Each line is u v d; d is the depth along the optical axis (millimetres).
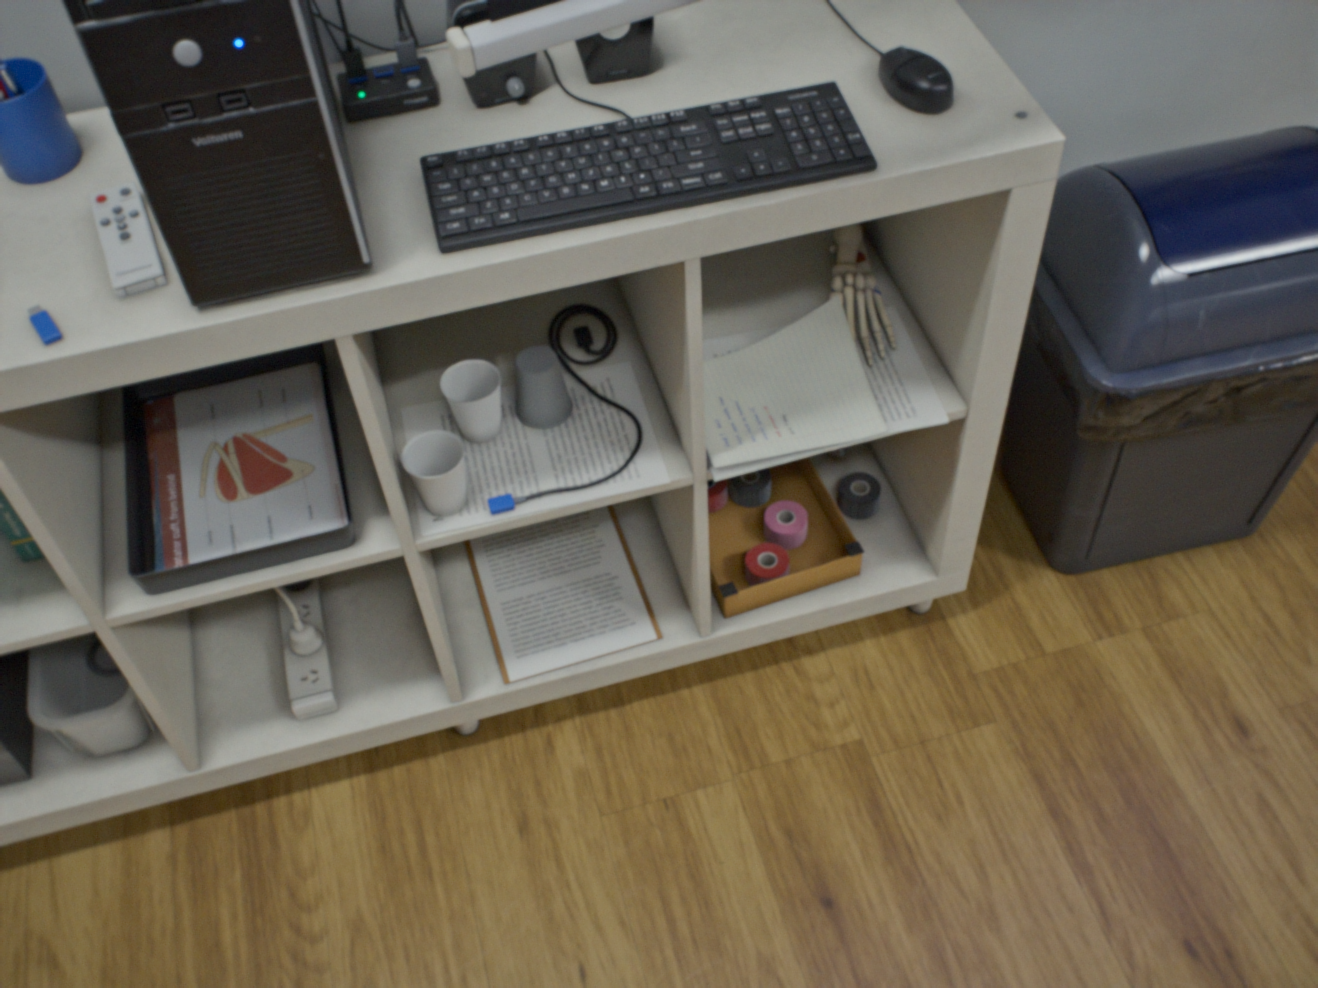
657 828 1834
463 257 1284
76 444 1566
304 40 1077
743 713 1942
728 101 1381
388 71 1439
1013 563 2090
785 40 1495
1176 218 1635
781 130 1360
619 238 1298
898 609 2045
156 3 1024
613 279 1831
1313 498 2145
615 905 1768
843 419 1642
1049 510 2014
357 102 1413
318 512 1578
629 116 1392
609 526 2002
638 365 1724
